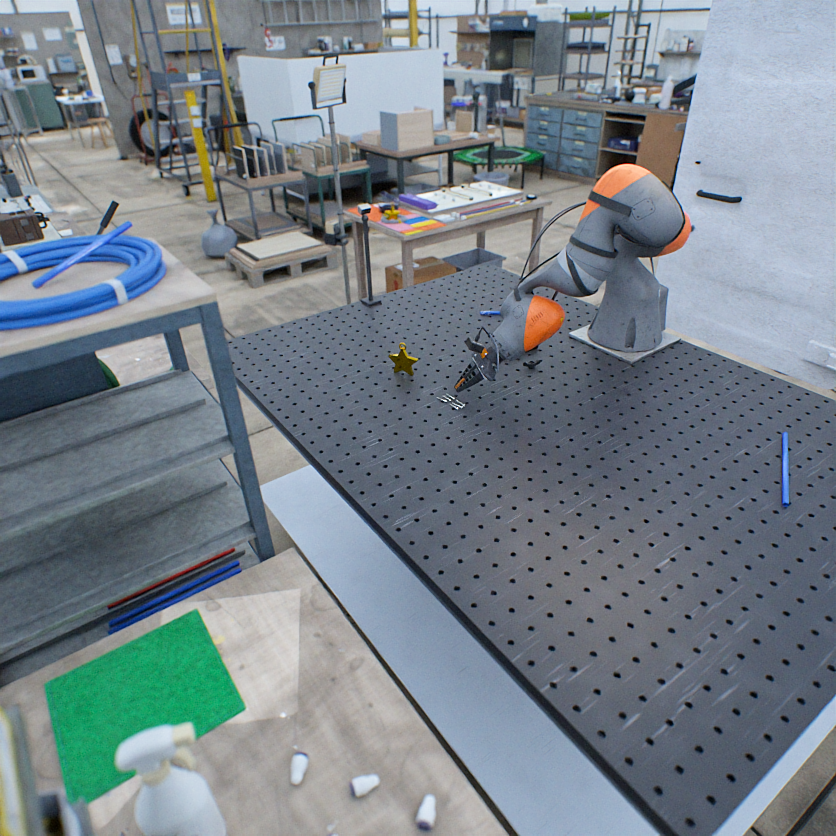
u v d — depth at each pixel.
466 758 1.562
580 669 1.030
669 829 0.833
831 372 2.323
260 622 1.124
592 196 1.464
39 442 1.143
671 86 6.281
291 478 2.535
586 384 1.810
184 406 1.218
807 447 1.522
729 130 2.321
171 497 1.336
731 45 2.216
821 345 2.297
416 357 1.984
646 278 1.881
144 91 9.561
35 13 12.176
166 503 1.302
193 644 1.084
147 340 2.140
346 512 2.351
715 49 2.266
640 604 1.138
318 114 6.244
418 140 5.769
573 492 1.408
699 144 2.437
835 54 1.976
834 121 2.034
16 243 2.819
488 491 1.420
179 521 1.271
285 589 1.188
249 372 1.934
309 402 1.772
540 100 7.615
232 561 1.469
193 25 7.342
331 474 1.490
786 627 1.087
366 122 6.582
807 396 1.718
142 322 0.914
